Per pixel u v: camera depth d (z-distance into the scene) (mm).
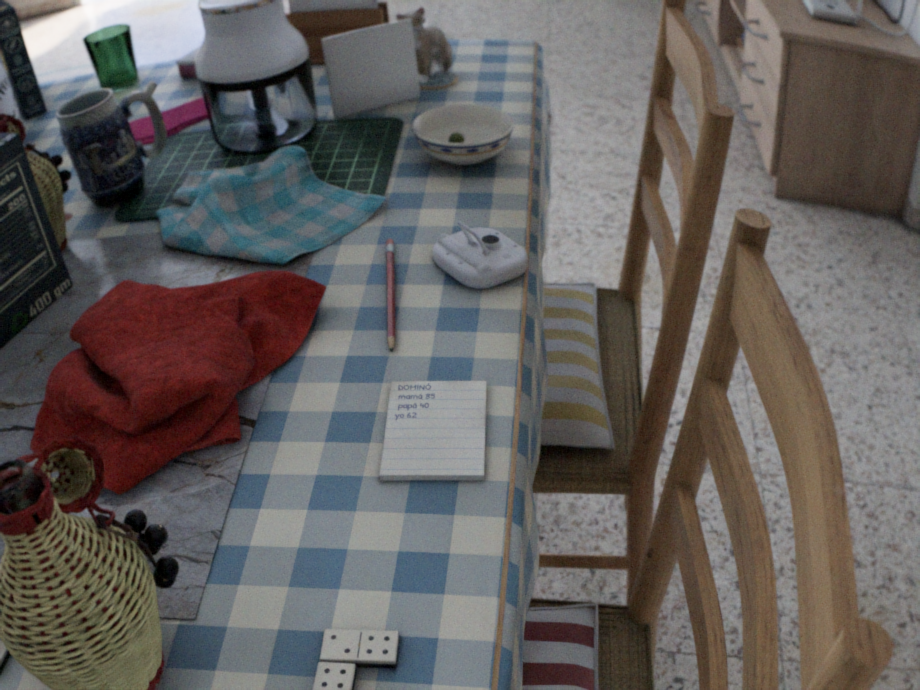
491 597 663
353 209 939
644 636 993
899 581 1526
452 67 1138
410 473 722
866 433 1711
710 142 724
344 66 1017
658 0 3070
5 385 852
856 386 1782
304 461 749
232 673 654
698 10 2690
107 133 931
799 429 545
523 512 724
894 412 1736
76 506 579
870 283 1966
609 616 1011
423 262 877
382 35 999
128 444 751
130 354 770
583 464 1122
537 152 995
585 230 2132
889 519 1597
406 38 1013
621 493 1124
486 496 711
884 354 1830
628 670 975
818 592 483
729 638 1506
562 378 1150
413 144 1015
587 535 1641
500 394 767
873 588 1524
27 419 820
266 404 790
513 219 906
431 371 790
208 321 784
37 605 550
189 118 1115
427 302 842
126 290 835
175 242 924
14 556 540
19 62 1143
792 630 1500
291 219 937
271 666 653
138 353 769
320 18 1127
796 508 555
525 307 828
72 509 575
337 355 814
